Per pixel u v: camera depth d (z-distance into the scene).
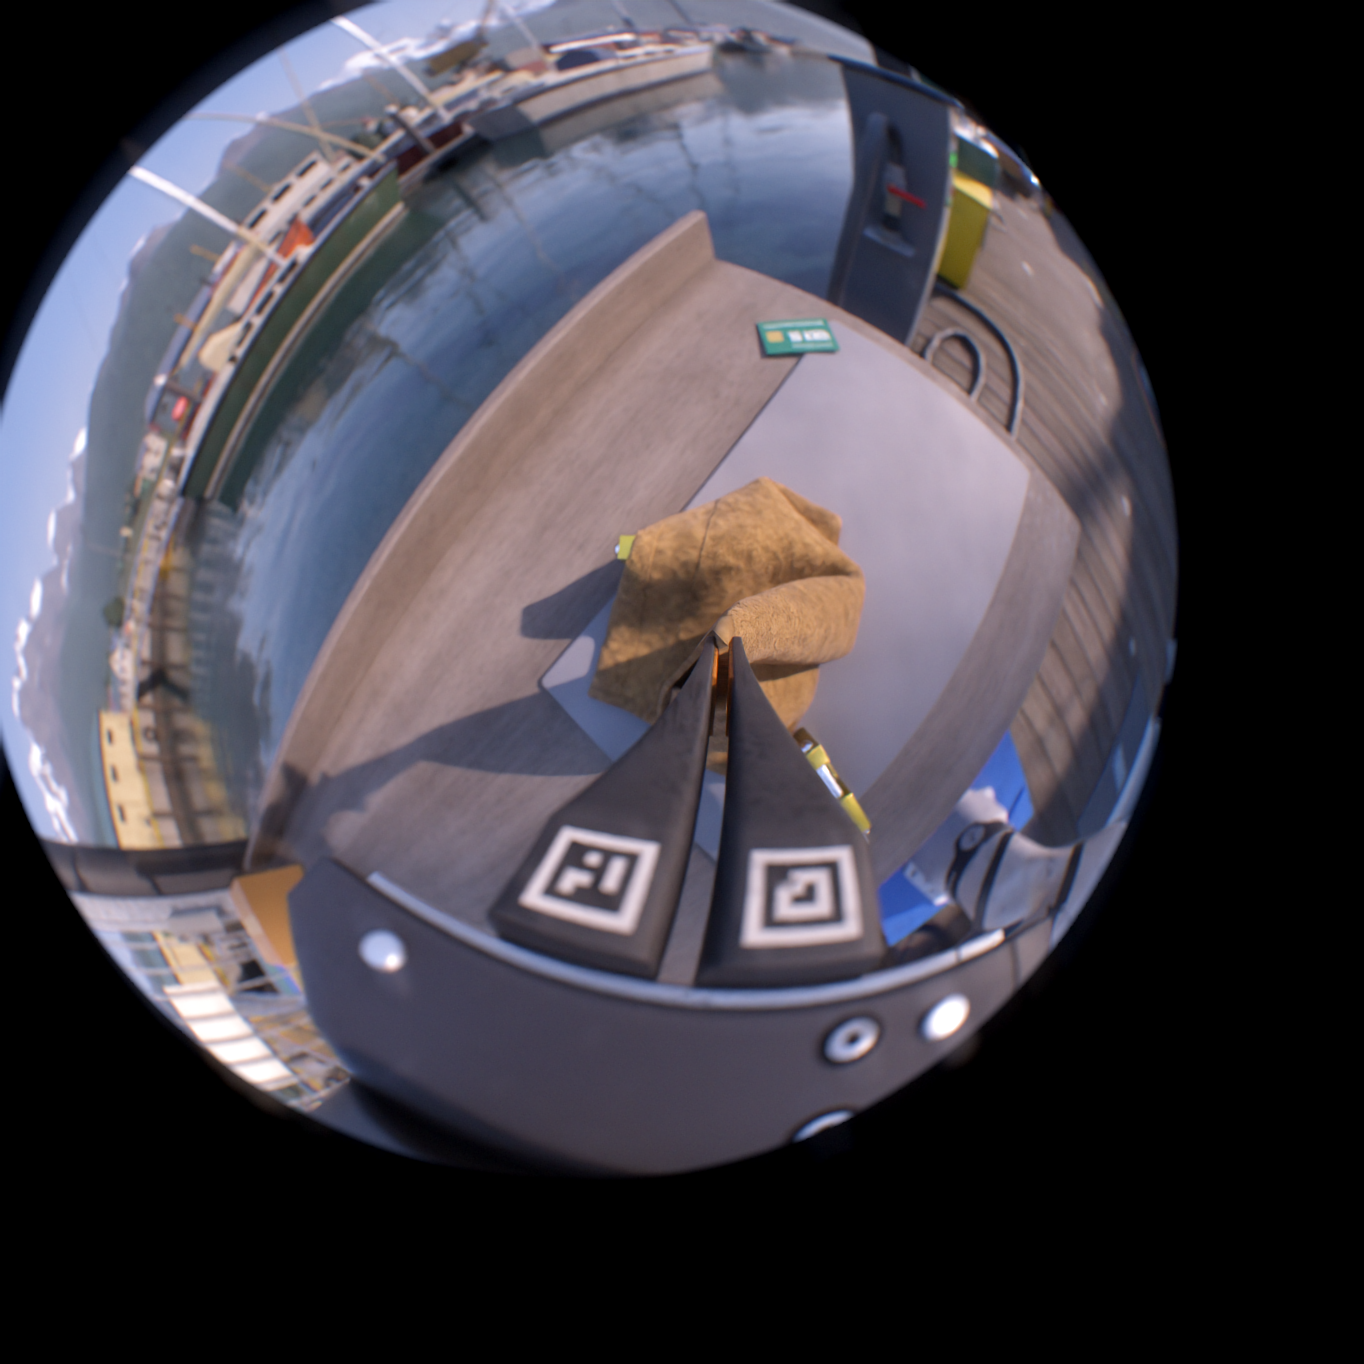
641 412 0.367
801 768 0.055
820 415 0.288
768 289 0.333
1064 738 0.374
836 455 0.277
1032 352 0.551
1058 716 0.427
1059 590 0.144
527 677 0.361
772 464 0.301
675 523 0.271
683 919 0.248
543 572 0.376
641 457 0.358
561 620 0.359
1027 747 0.493
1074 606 0.457
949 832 0.229
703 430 0.337
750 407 0.322
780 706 0.212
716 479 0.320
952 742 0.189
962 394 0.221
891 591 0.240
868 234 0.464
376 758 0.429
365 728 0.446
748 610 0.143
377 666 0.452
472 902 0.333
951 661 0.203
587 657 0.337
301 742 0.434
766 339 0.321
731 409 0.329
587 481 0.376
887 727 0.220
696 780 0.061
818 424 0.287
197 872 0.813
